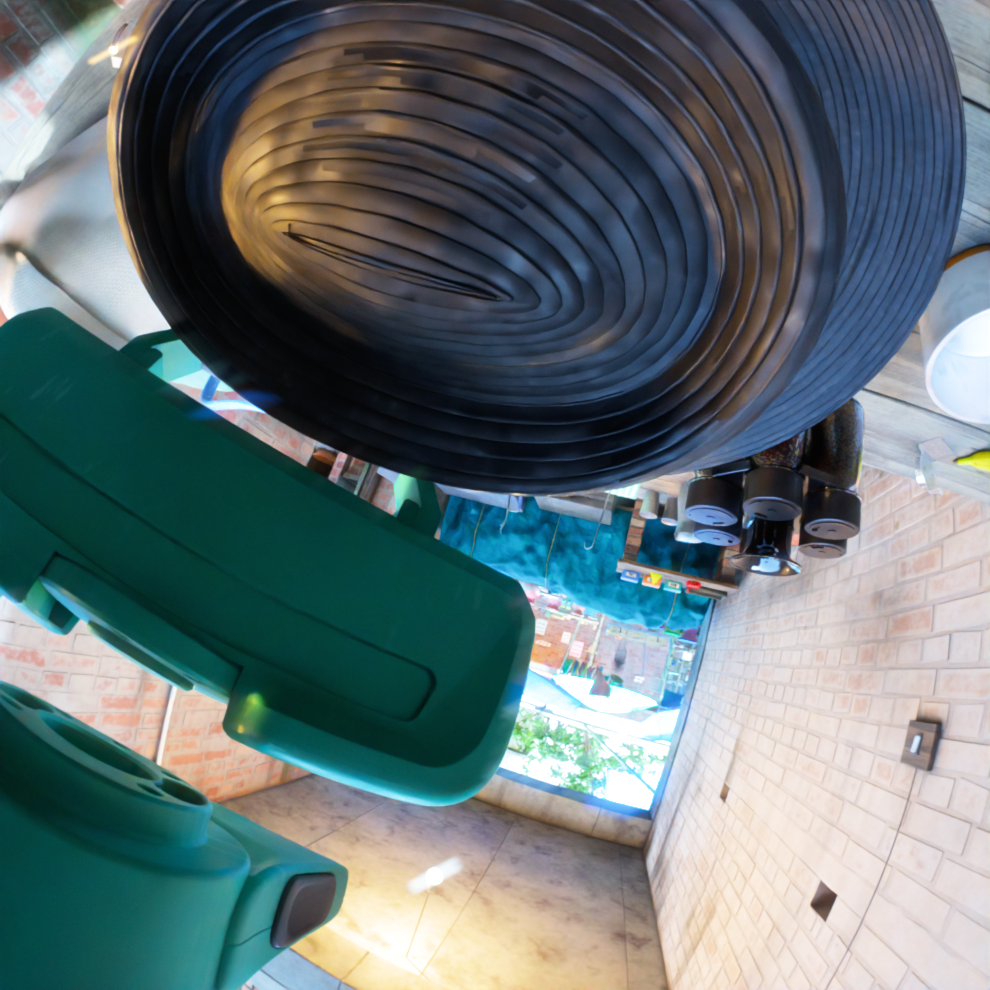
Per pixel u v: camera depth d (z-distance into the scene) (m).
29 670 0.883
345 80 0.056
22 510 0.060
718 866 1.527
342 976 0.853
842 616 1.363
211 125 0.066
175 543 0.085
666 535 3.576
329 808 2.374
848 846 0.783
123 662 1.308
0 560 0.053
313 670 0.092
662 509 3.871
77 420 0.076
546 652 11.357
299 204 0.068
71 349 0.080
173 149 0.066
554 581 3.672
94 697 1.158
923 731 0.694
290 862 0.082
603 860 2.672
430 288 0.076
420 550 0.122
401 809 2.754
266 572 0.094
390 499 3.268
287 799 2.254
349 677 0.096
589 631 11.340
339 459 4.063
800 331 0.070
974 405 0.276
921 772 0.654
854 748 0.990
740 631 2.643
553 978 1.274
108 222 0.265
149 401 0.091
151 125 0.056
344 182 0.065
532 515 3.855
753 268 0.073
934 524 0.908
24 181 0.223
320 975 0.842
